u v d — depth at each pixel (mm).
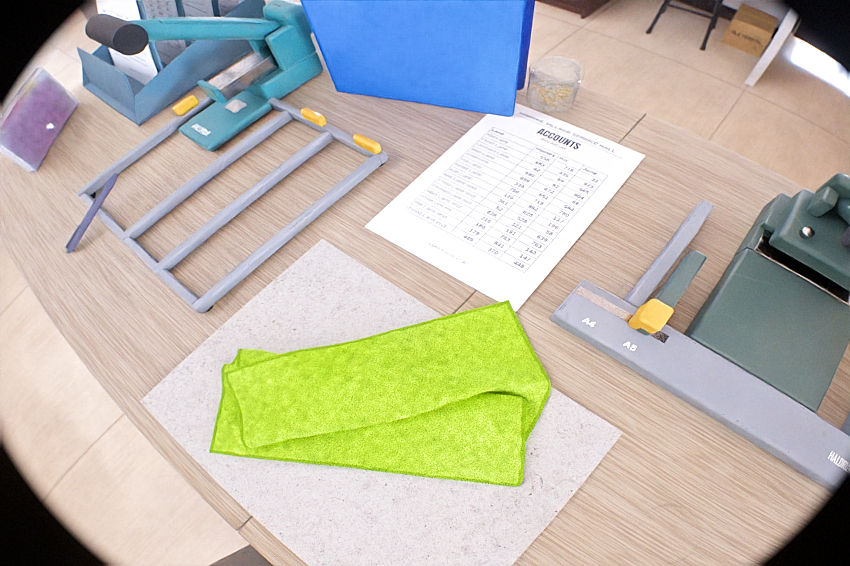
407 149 532
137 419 399
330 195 485
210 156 555
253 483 363
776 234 381
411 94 552
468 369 386
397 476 359
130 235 487
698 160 493
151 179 547
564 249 448
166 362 425
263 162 541
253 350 405
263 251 458
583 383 387
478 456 350
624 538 323
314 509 350
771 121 1465
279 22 520
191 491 1033
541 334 411
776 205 413
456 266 448
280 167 511
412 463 358
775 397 337
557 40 1745
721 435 354
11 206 556
